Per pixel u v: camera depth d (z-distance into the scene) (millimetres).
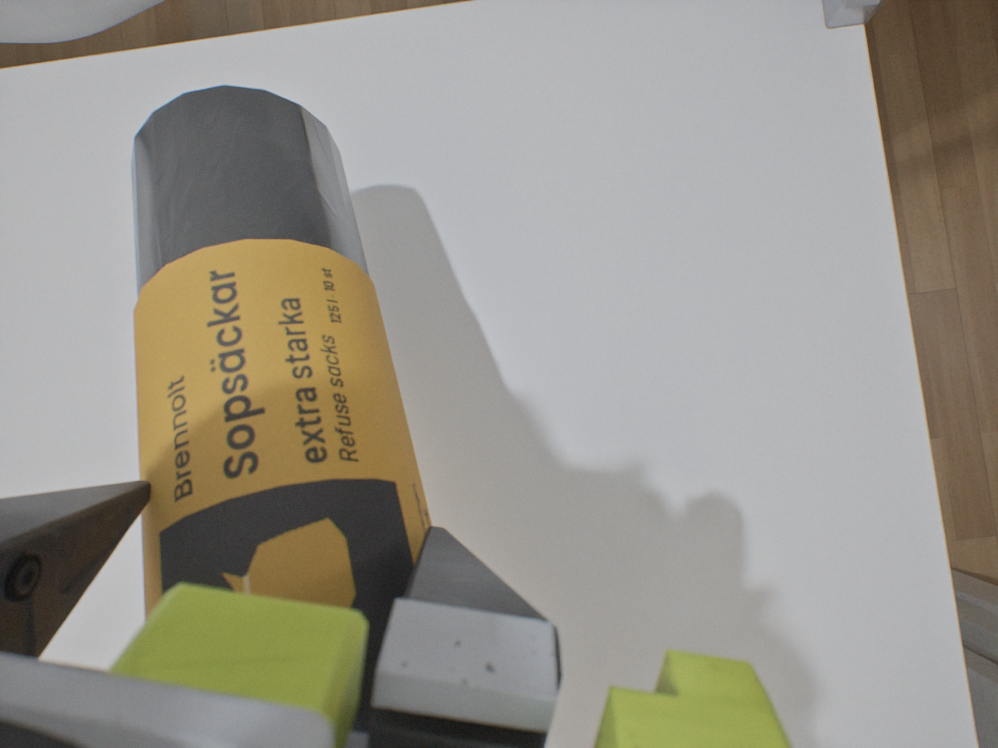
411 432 319
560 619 312
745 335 315
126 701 61
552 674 87
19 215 333
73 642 321
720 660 87
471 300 321
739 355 314
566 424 316
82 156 333
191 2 1242
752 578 309
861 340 312
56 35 331
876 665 304
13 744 57
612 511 313
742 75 321
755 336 314
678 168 320
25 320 330
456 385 319
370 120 328
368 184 326
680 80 322
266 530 143
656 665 309
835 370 312
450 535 155
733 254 317
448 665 86
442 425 318
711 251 317
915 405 310
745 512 310
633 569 311
